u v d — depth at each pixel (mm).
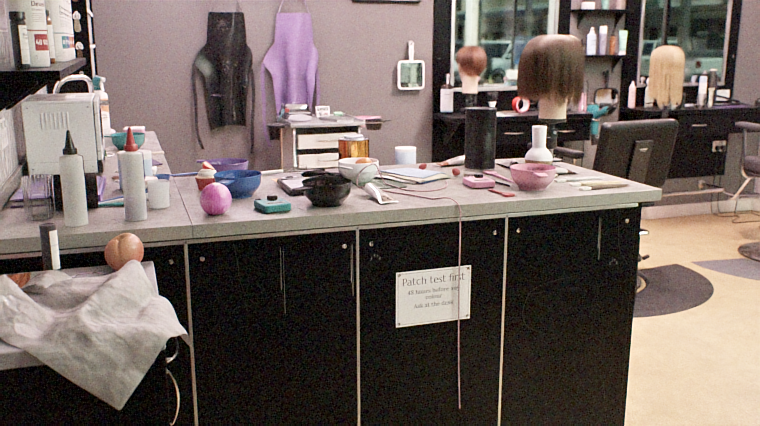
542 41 2459
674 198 5703
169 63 4321
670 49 4936
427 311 1957
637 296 3898
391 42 4722
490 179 2152
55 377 1216
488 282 1998
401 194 2047
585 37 5162
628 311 2181
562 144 5262
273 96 4554
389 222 1870
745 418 2660
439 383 2016
